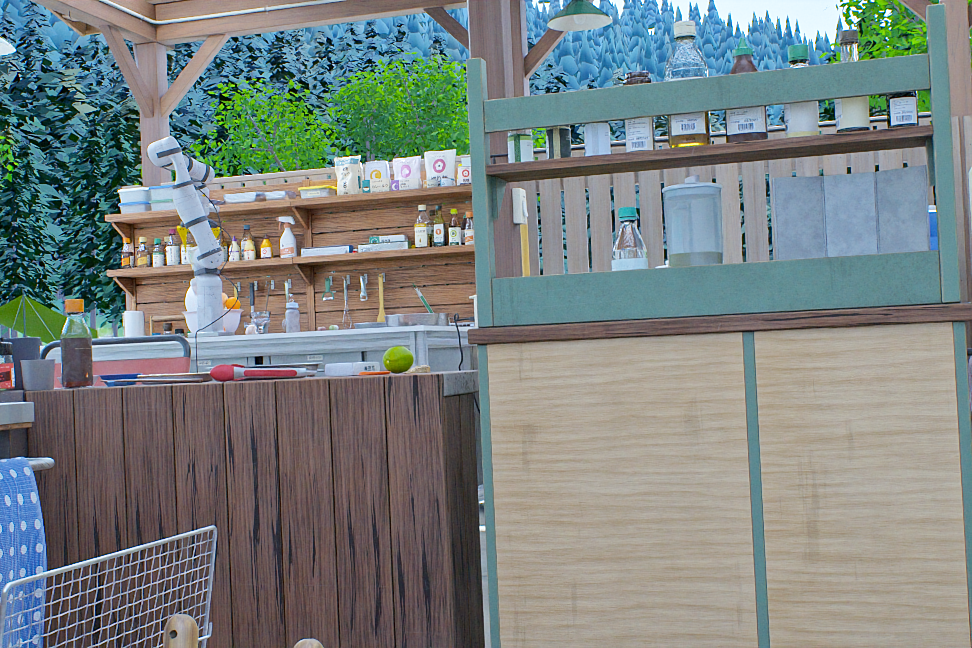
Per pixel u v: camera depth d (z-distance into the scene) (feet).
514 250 14.638
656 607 7.572
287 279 22.937
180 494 8.486
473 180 7.902
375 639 8.083
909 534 7.175
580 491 7.710
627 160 7.631
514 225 14.692
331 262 22.317
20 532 3.929
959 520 7.102
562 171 7.898
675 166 7.907
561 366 7.751
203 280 15.997
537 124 7.797
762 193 20.734
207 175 16.744
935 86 7.144
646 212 21.267
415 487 8.019
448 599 7.950
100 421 8.664
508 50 14.826
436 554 7.975
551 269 21.717
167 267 22.856
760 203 20.741
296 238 22.895
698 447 7.512
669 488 7.558
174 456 8.514
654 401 7.589
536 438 7.791
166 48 24.548
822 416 7.315
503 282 7.847
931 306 7.125
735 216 20.852
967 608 7.085
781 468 7.376
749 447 7.429
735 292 7.448
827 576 7.298
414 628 8.010
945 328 7.133
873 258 7.233
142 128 24.055
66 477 8.734
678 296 7.542
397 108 97.793
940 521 7.129
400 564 8.042
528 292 7.802
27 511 3.978
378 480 8.090
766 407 7.404
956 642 7.100
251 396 8.347
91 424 8.683
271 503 8.298
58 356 16.546
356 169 22.051
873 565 7.228
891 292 7.203
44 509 8.780
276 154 102.108
